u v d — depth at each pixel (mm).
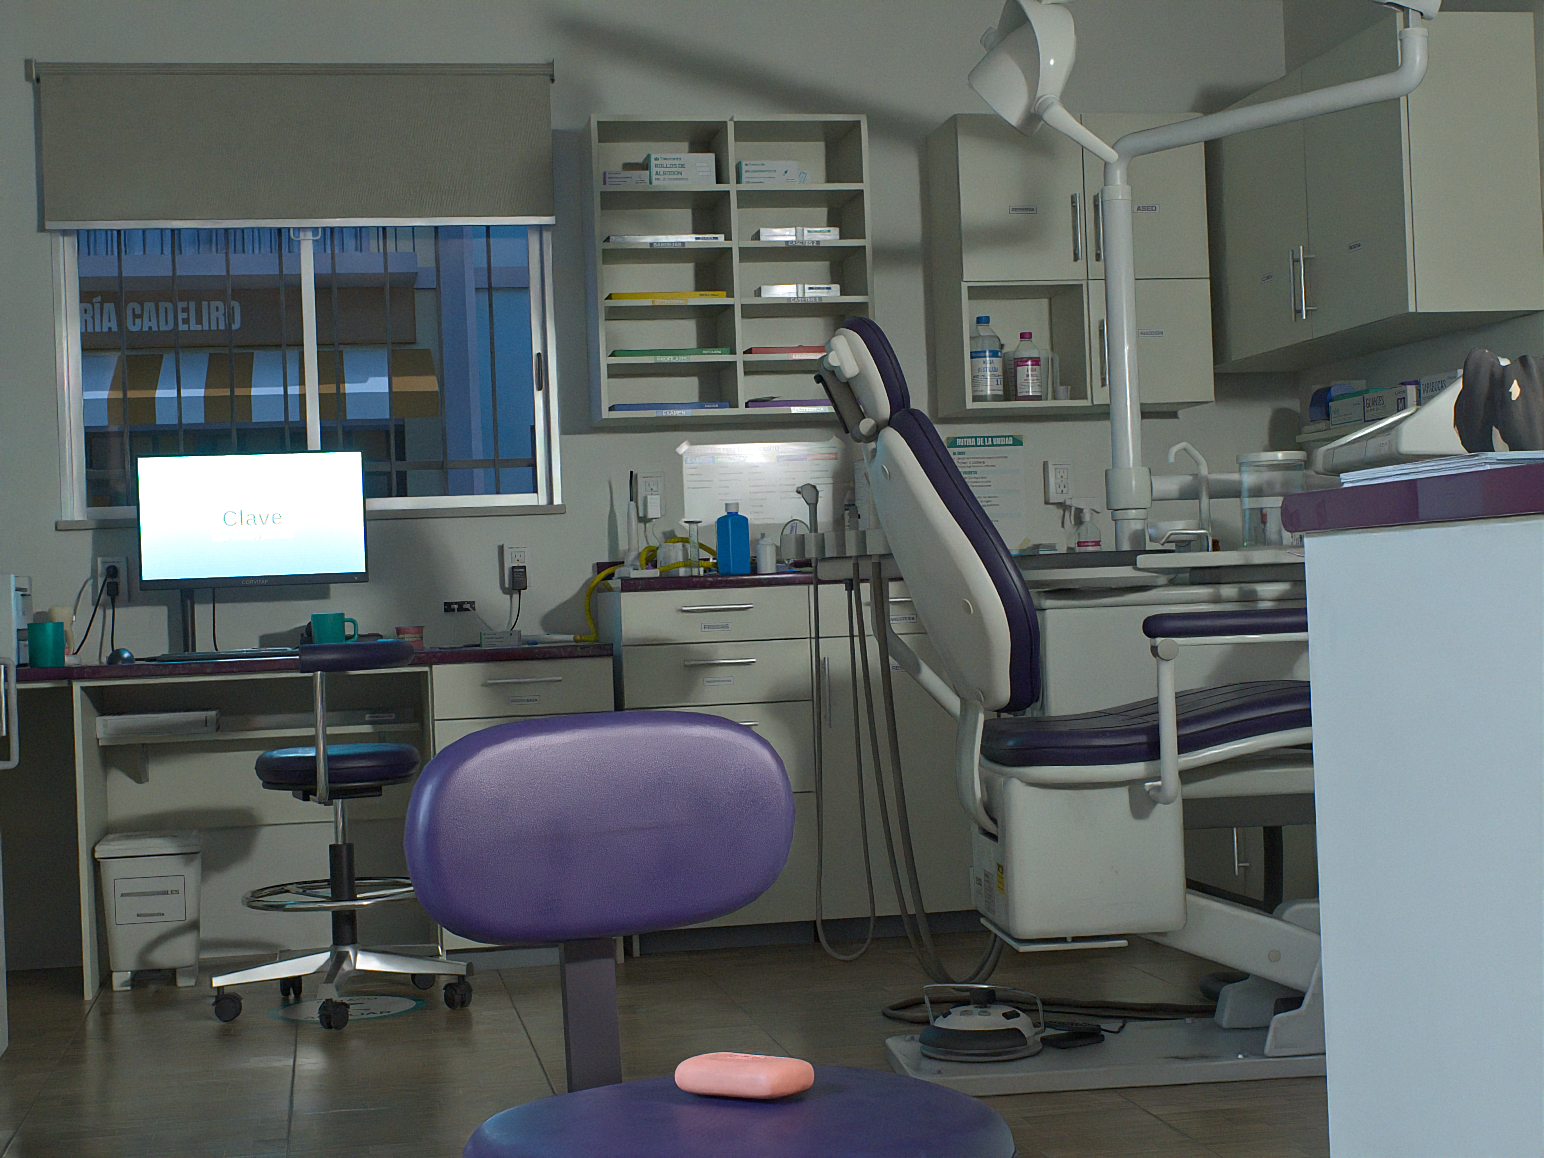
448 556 6016
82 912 5296
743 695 5647
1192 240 6079
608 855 1851
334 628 5619
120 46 5888
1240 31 6431
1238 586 4477
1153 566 4330
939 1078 3915
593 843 1844
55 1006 5221
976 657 3903
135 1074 4403
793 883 5662
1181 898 3901
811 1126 1629
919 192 6258
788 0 6202
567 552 6071
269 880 5921
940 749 5734
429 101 5981
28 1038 4831
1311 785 4028
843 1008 4801
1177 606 4478
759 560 5710
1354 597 2291
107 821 5811
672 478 6124
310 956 5008
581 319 6088
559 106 6087
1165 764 3791
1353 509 2250
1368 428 4308
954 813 5737
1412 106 5078
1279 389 6434
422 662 5406
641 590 5586
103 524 5842
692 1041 4509
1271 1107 3755
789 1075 1695
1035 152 6006
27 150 5843
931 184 6235
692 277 6135
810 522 4468
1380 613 2235
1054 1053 4080
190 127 5871
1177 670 4476
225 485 5661
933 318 6259
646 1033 4612
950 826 5735
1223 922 3987
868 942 4461
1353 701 2302
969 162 5974
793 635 5672
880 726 5707
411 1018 4886
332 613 5617
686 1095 1741
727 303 5872
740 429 6159
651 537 6112
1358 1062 2322
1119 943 3898
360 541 5717
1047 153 6012
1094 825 3884
